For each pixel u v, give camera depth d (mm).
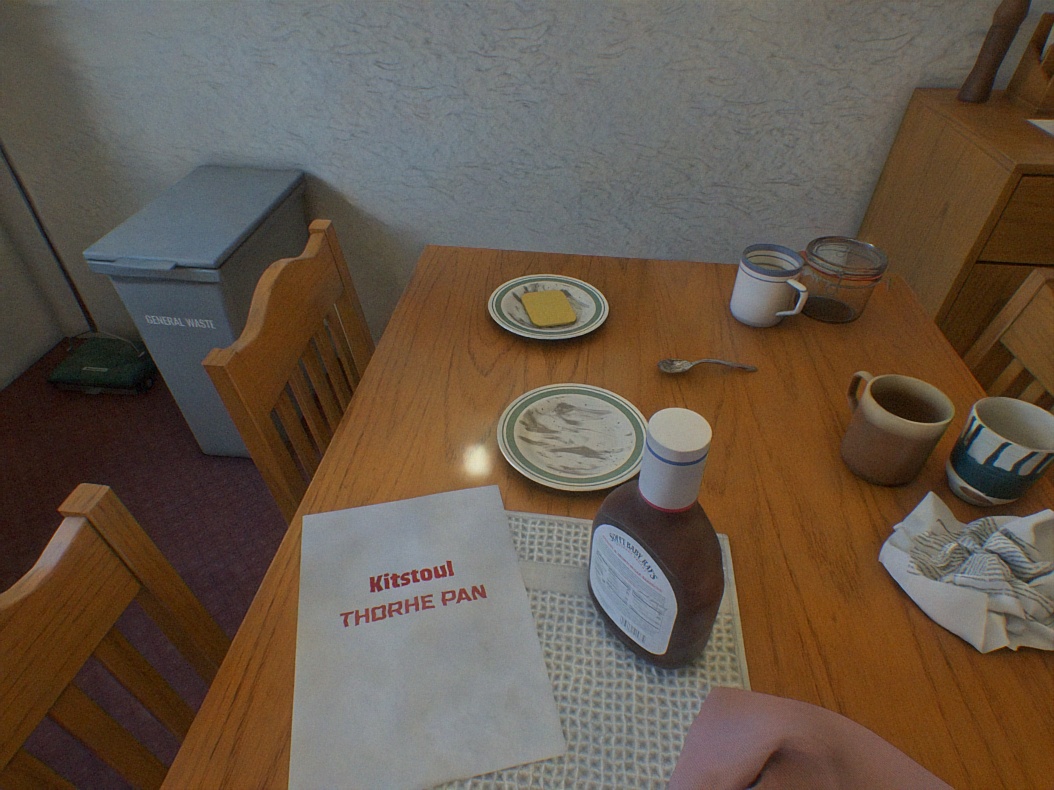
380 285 1898
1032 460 614
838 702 520
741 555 626
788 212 1636
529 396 778
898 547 621
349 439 740
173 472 1692
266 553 1501
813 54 1410
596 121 1541
